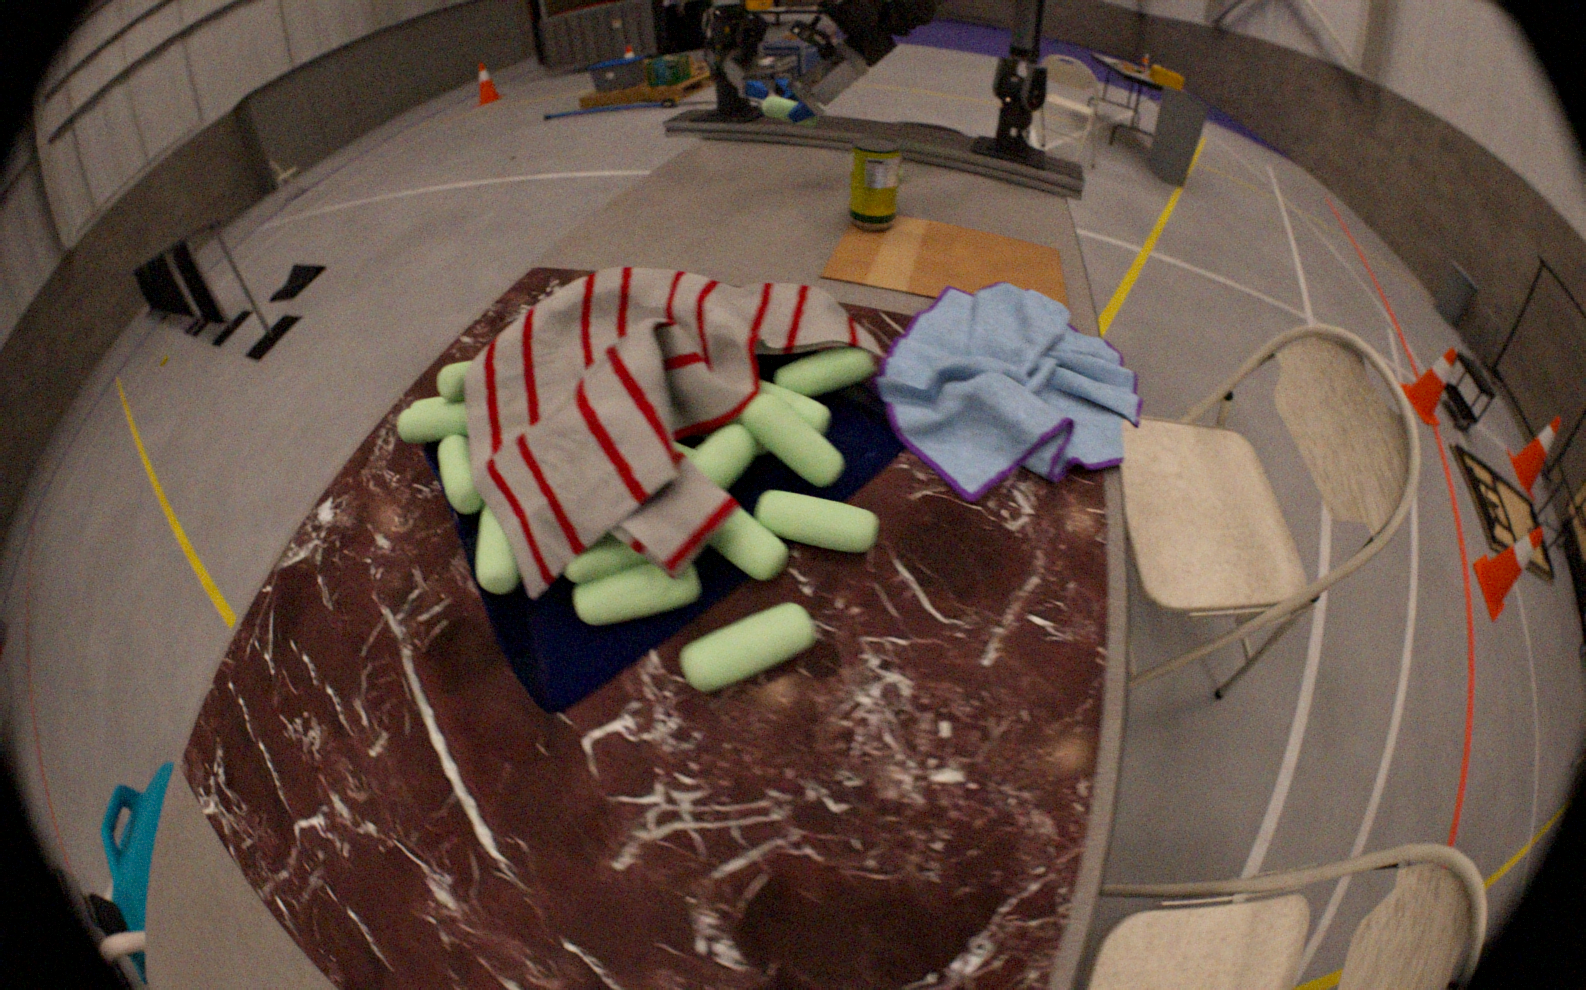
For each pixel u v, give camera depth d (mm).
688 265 635
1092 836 237
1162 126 2997
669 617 338
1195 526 714
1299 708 837
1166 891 462
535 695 295
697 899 227
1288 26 4963
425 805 245
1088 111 2731
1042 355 473
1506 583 672
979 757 276
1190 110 2625
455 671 309
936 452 425
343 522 388
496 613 314
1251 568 651
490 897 213
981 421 421
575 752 281
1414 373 1786
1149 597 657
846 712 300
